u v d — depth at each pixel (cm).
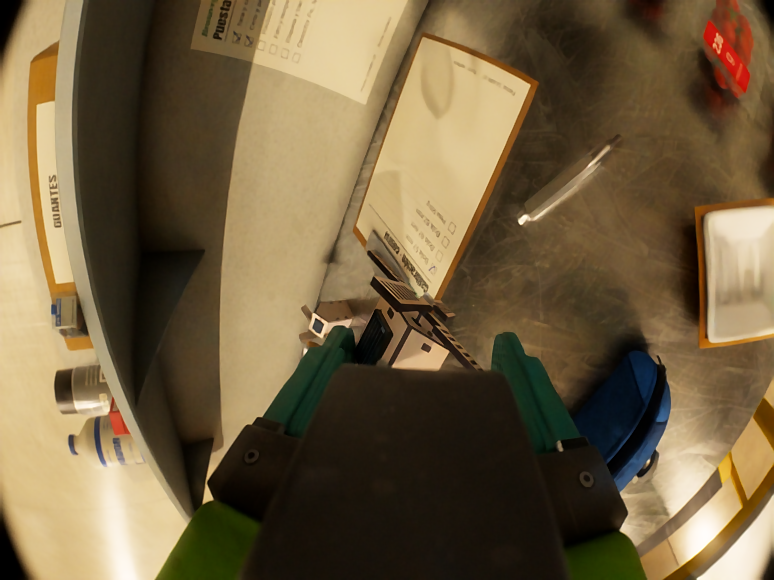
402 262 42.4
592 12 18.6
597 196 22.0
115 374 14.6
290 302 58.7
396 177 42.5
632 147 18.4
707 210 11.0
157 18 15.7
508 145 28.8
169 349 42.2
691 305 14.4
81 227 8.3
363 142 46.5
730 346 10.2
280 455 5.3
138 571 106.1
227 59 25.1
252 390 68.0
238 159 34.1
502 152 29.5
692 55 10.2
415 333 12.2
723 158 9.8
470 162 32.7
